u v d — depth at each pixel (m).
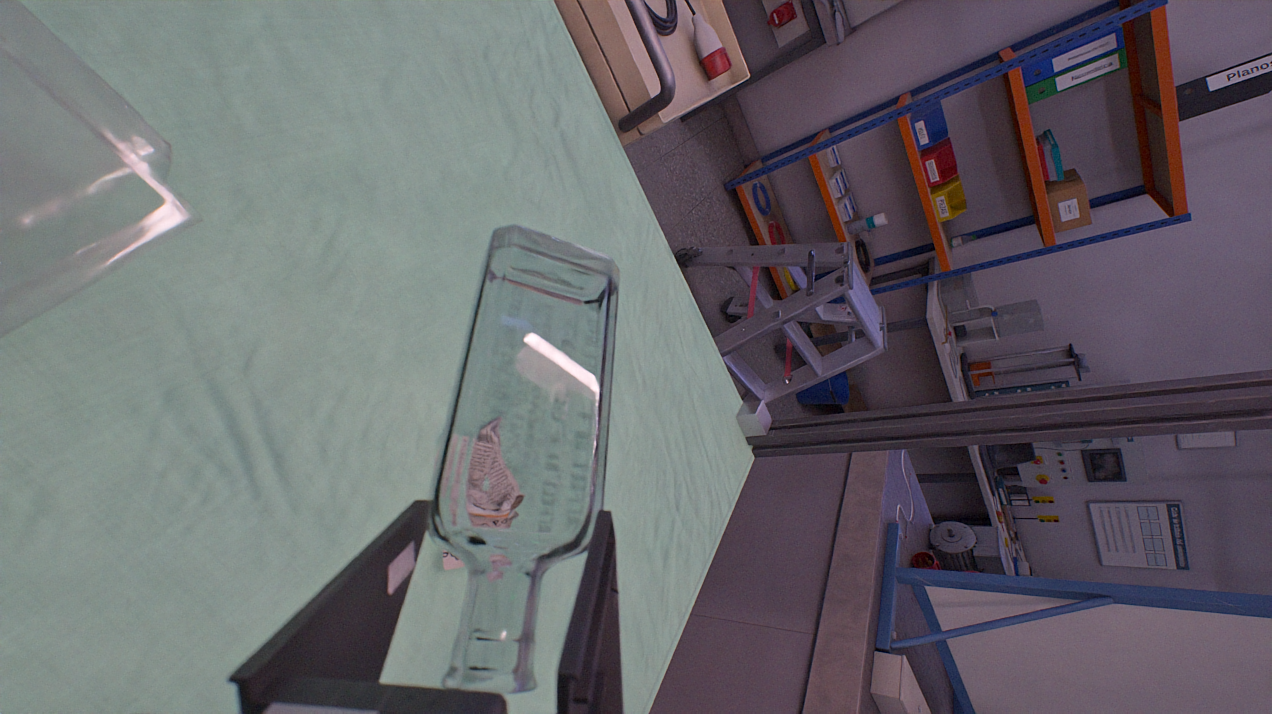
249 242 0.318
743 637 1.133
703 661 1.130
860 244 2.915
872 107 2.768
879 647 1.006
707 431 0.695
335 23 0.389
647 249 0.665
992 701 1.195
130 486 0.258
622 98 0.872
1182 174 2.051
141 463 0.262
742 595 1.228
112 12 0.288
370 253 0.377
